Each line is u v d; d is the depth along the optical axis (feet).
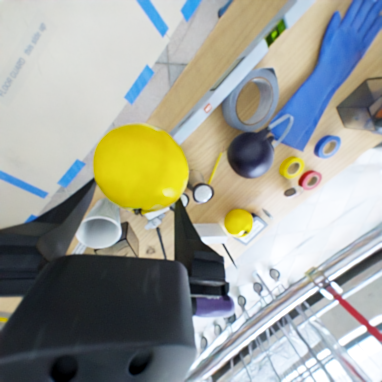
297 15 1.150
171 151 0.522
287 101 1.549
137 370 0.181
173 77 3.393
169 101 1.330
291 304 1.904
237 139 1.384
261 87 1.405
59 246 0.478
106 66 3.115
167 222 1.816
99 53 3.033
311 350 4.946
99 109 3.340
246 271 6.691
